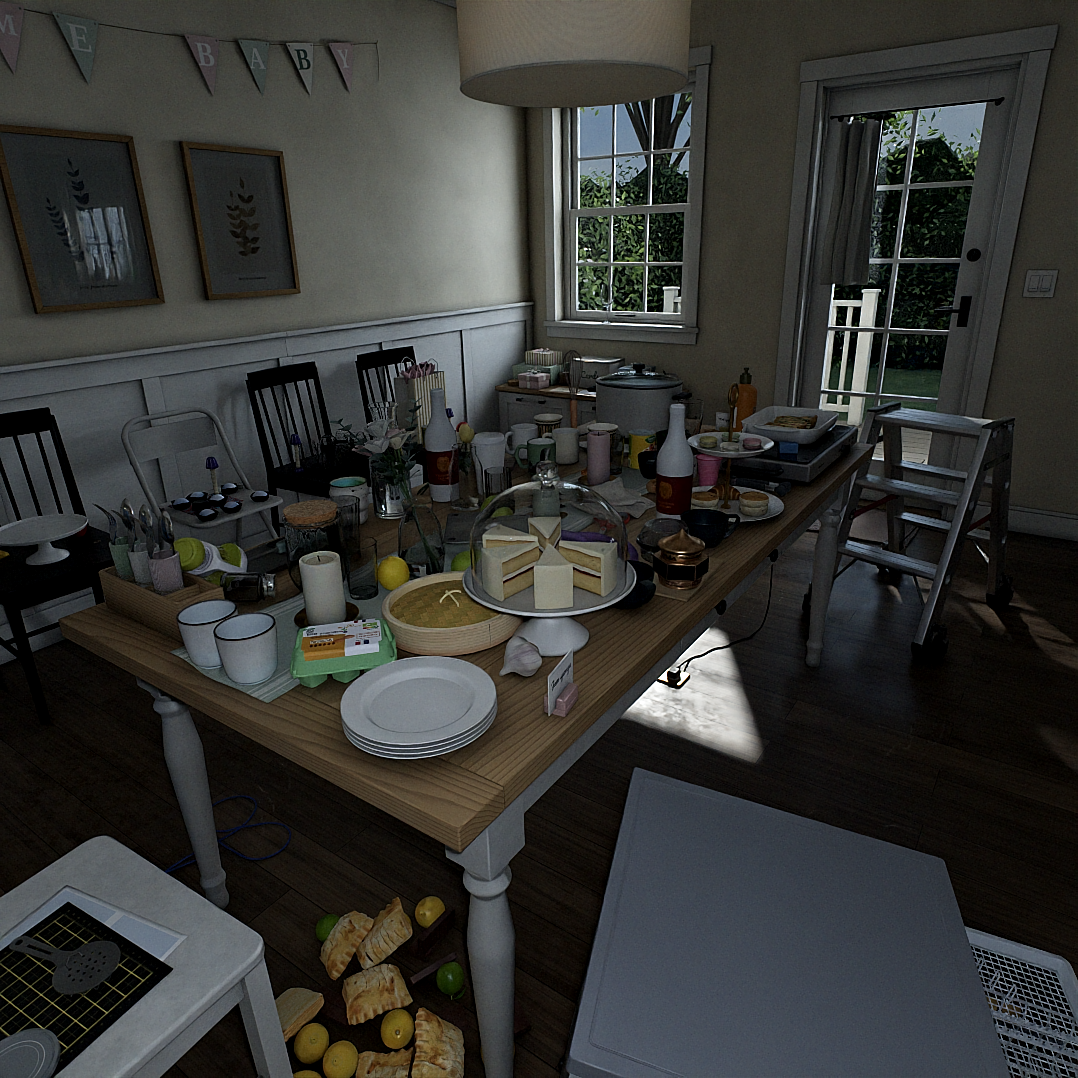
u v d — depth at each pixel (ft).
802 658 8.586
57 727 7.657
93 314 9.033
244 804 6.528
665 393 7.891
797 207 12.451
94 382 9.135
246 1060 4.463
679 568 4.546
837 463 7.175
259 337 10.789
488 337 15.109
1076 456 11.347
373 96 11.767
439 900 5.264
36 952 3.390
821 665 8.436
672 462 5.328
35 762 7.135
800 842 3.277
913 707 7.646
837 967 2.732
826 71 11.622
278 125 10.544
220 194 10.007
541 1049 4.484
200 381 10.286
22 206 8.212
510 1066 3.898
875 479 9.055
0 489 8.560
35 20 8.027
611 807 6.391
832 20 11.435
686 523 5.230
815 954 2.768
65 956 3.367
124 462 9.646
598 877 5.690
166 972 3.333
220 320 10.374
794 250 12.679
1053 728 7.271
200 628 3.747
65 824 6.348
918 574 8.479
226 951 3.438
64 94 8.370
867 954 2.802
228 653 3.617
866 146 11.615
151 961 3.386
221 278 10.236
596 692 3.613
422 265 13.286
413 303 13.278
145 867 3.920
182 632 3.787
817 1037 2.477
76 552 8.098
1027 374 11.386
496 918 3.487
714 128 12.872
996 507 8.950
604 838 6.061
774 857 3.173
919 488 8.694
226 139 9.971
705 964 2.660
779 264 12.940
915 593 10.078
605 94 5.309
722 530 5.215
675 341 14.399
